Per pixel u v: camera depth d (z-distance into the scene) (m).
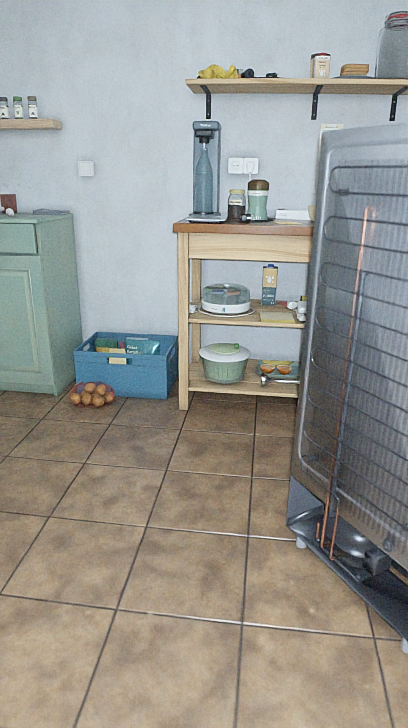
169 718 0.981
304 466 1.354
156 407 2.358
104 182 2.443
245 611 1.240
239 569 1.378
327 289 1.154
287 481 1.791
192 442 2.050
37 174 2.469
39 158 2.438
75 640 1.150
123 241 2.543
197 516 1.597
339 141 1.040
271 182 2.346
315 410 1.239
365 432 1.120
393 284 0.979
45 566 1.374
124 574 1.353
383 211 0.969
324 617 1.224
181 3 2.112
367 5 2.029
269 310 2.330
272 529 1.541
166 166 2.378
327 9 2.053
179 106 2.271
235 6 2.092
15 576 1.335
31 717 0.974
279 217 2.308
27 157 2.443
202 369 2.514
